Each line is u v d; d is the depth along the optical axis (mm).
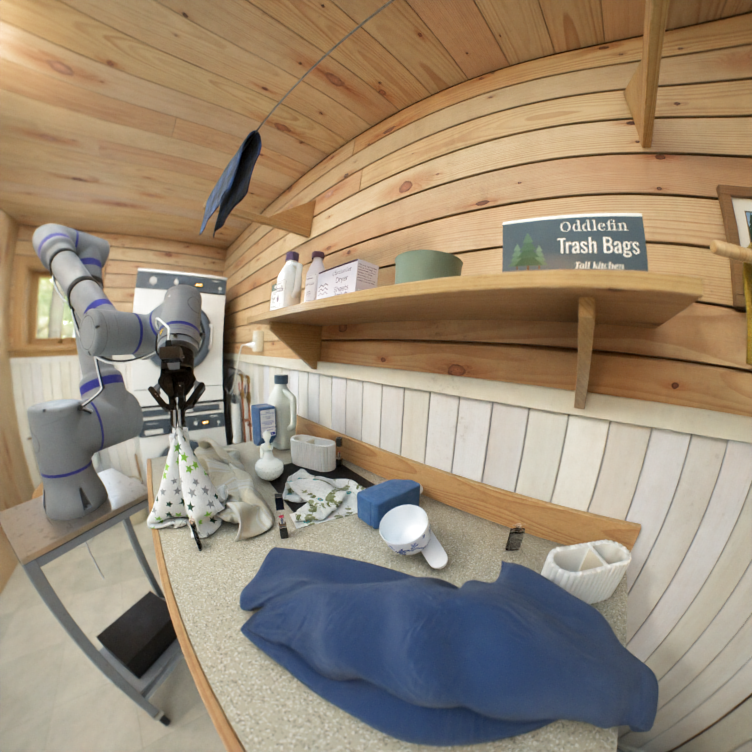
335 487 630
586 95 310
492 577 377
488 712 114
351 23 277
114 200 734
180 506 386
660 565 326
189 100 394
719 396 276
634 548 367
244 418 1489
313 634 201
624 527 372
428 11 248
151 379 1142
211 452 611
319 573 354
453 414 617
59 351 882
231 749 75
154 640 394
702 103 162
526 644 157
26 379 685
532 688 122
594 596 281
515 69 384
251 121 595
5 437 503
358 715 125
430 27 296
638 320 317
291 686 165
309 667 176
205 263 1747
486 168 502
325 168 902
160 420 1202
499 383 527
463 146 527
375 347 759
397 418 724
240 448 835
